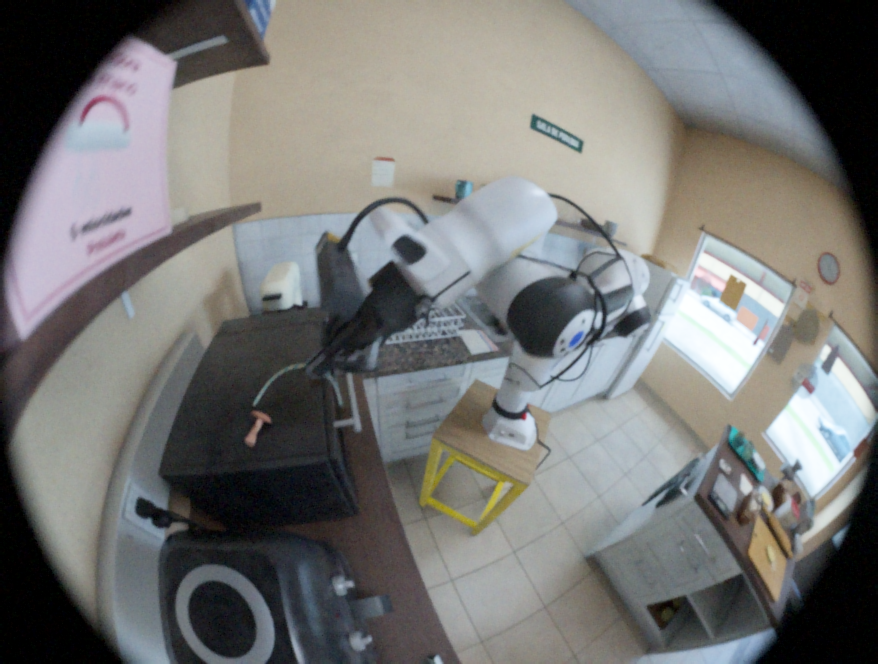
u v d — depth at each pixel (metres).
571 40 0.635
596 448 1.785
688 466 0.780
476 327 1.295
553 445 1.796
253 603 0.132
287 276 0.773
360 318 0.264
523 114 0.980
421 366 0.990
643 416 2.135
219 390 0.371
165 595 0.079
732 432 0.784
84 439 0.116
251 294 1.081
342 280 0.182
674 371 2.140
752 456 0.601
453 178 1.133
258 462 0.287
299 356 0.489
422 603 0.353
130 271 0.096
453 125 0.947
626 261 0.347
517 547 1.149
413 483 1.449
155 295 0.377
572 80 0.854
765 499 0.380
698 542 0.456
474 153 1.074
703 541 0.458
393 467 1.522
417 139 0.948
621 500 1.377
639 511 1.123
